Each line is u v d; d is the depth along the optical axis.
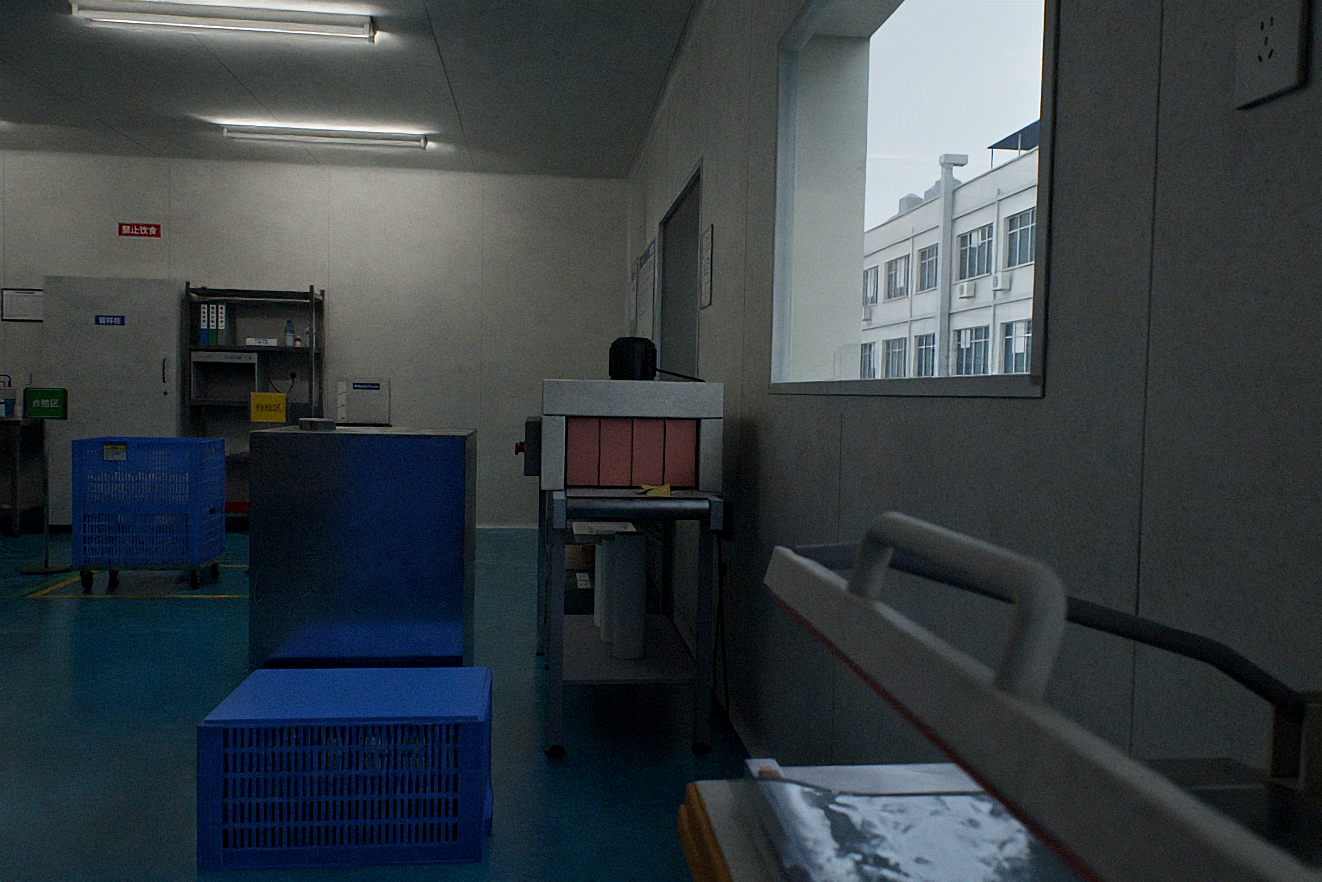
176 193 7.466
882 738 1.968
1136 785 0.278
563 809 2.580
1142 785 0.278
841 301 3.059
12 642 4.098
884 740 1.957
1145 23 1.141
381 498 2.682
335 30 4.521
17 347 7.385
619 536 3.239
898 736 1.881
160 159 7.434
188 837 2.373
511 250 7.770
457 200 7.706
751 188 3.312
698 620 2.993
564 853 2.334
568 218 7.810
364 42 4.660
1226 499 0.993
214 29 4.573
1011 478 1.447
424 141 6.639
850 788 0.688
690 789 0.715
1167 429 1.088
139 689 3.509
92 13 4.395
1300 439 0.897
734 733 3.189
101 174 7.399
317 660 2.681
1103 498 1.210
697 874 0.654
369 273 7.654
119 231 7.426
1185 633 0.720
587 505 2.802
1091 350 1.242
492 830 2.448
